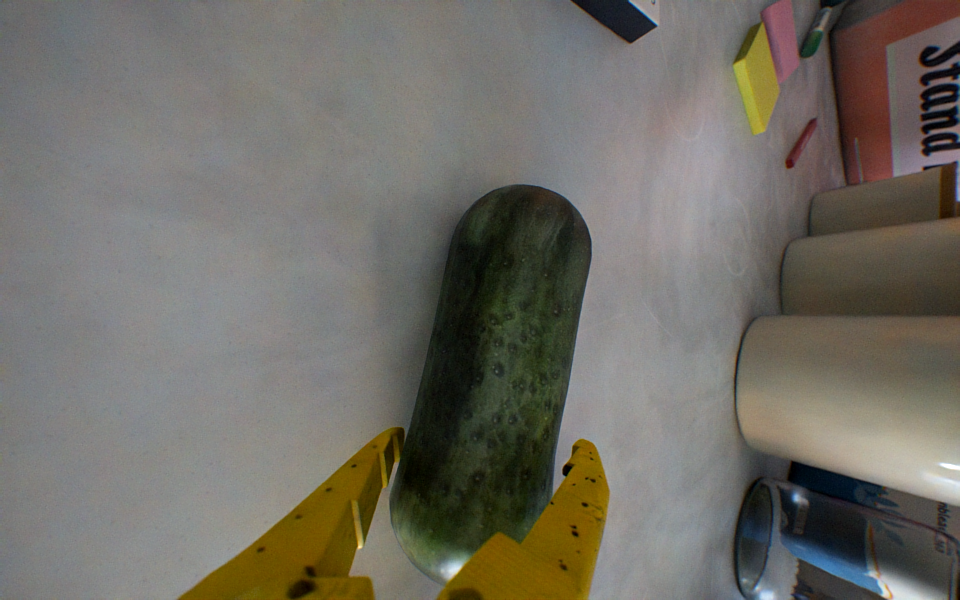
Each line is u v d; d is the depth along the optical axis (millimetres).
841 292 380
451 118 149
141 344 93
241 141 105
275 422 112
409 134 138
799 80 467
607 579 220
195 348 100
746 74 330
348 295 125
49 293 84
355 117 125
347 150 124
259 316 109
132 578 93
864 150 617
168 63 96
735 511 349
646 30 214
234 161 104
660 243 255
